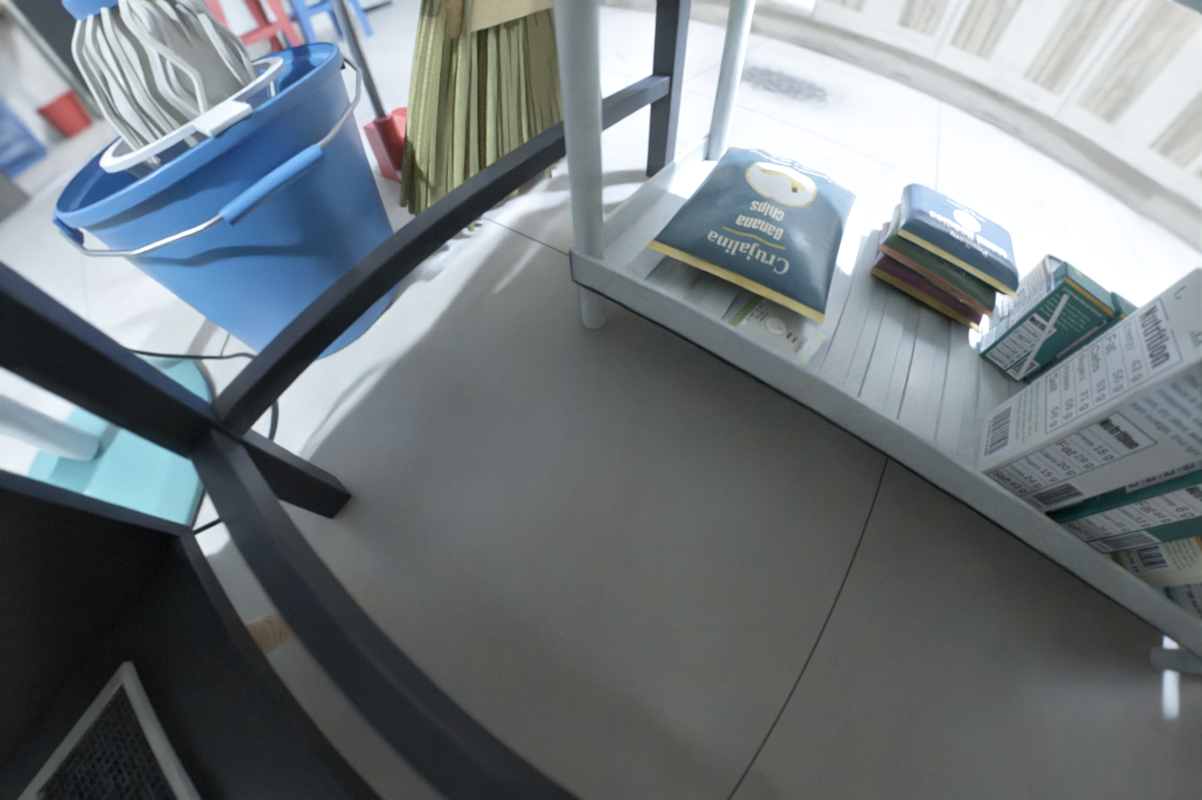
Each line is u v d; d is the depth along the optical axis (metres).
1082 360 0.186
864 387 0.304
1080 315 0.222
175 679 0.140
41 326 0.093
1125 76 0.516
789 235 0.326
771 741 0.234
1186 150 0.496
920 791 0.199
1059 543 0.211
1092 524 0.199
